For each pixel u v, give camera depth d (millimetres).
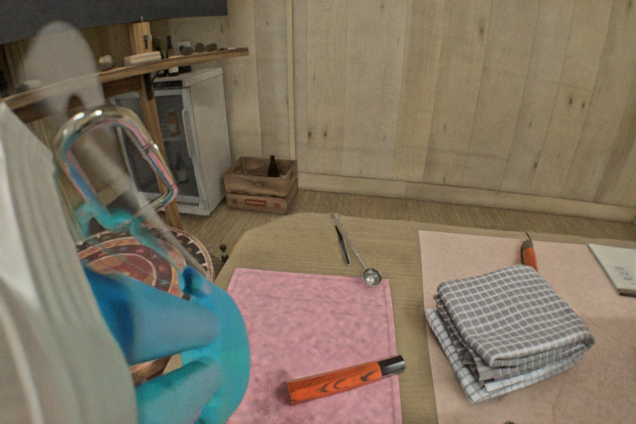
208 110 1773
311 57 1812
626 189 1815
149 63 960
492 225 1901
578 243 556
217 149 1957
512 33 1515
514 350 282
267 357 366
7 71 1044
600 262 491
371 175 2159
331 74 1849
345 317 421
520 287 368
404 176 2120
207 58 1152
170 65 1031
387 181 2143
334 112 1973
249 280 480
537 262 511
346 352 373
